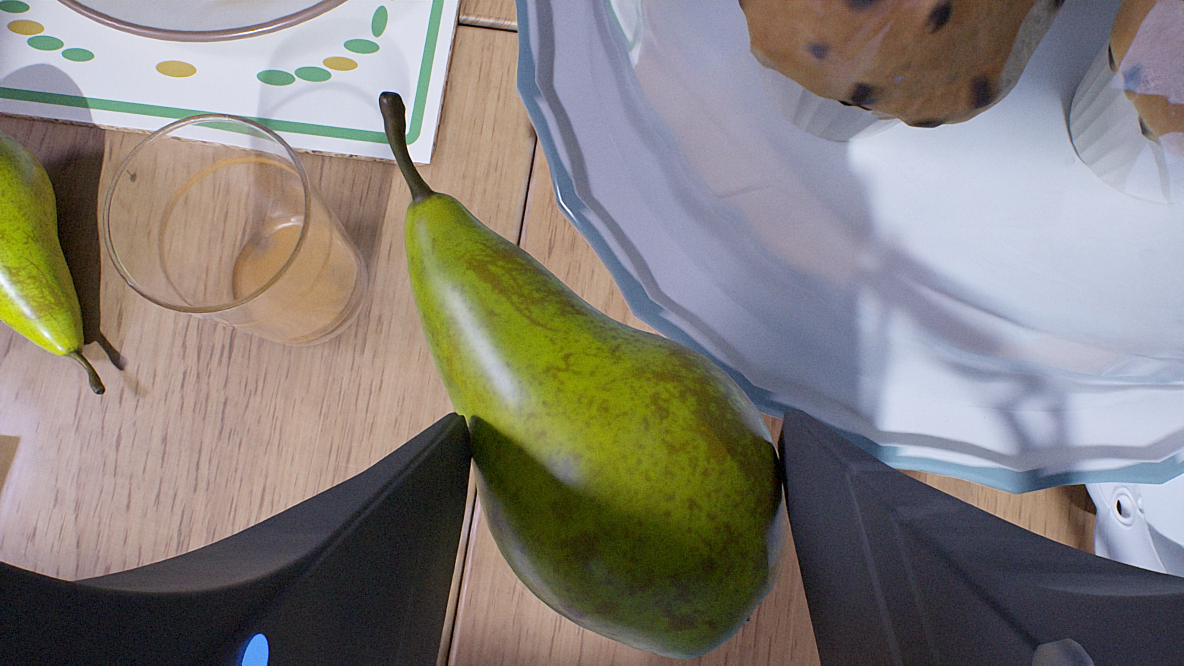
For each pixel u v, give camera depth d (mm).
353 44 351
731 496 136
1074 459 214
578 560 135
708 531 134
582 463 135
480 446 151
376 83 347
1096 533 264
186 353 333
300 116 345
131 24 333
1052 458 215
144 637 56
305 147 343
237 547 86
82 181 347
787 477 145
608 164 234
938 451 214
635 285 224
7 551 320
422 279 156
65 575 318
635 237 230
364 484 107
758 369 223
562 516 135
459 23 362
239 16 337
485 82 352
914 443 216
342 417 327
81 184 347
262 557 82
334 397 329
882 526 97
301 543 87
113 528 321
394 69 348
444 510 134
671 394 140
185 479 324
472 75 353
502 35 356
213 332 335
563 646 310
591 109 237
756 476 141
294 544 86
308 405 328
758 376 222
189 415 329
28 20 356
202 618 63
